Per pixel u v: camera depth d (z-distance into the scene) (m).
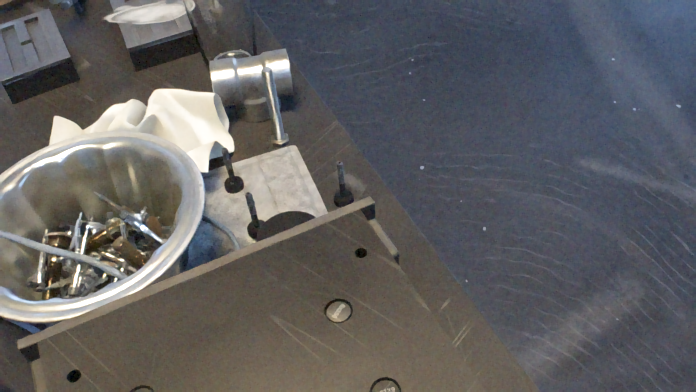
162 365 0.285
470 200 1.703
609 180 1.726
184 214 0.474
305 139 0.660
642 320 1.445
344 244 0.324
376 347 0.286
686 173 1.729
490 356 0.493
